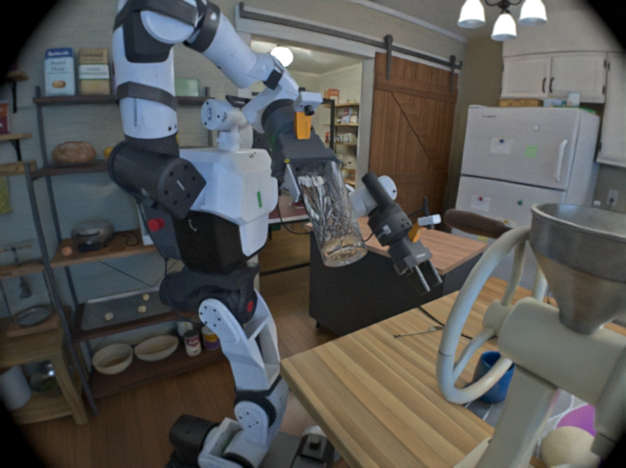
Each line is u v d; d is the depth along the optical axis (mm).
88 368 1806
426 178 2943
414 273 666
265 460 1201
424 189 2996
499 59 2603
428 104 2710
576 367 300
